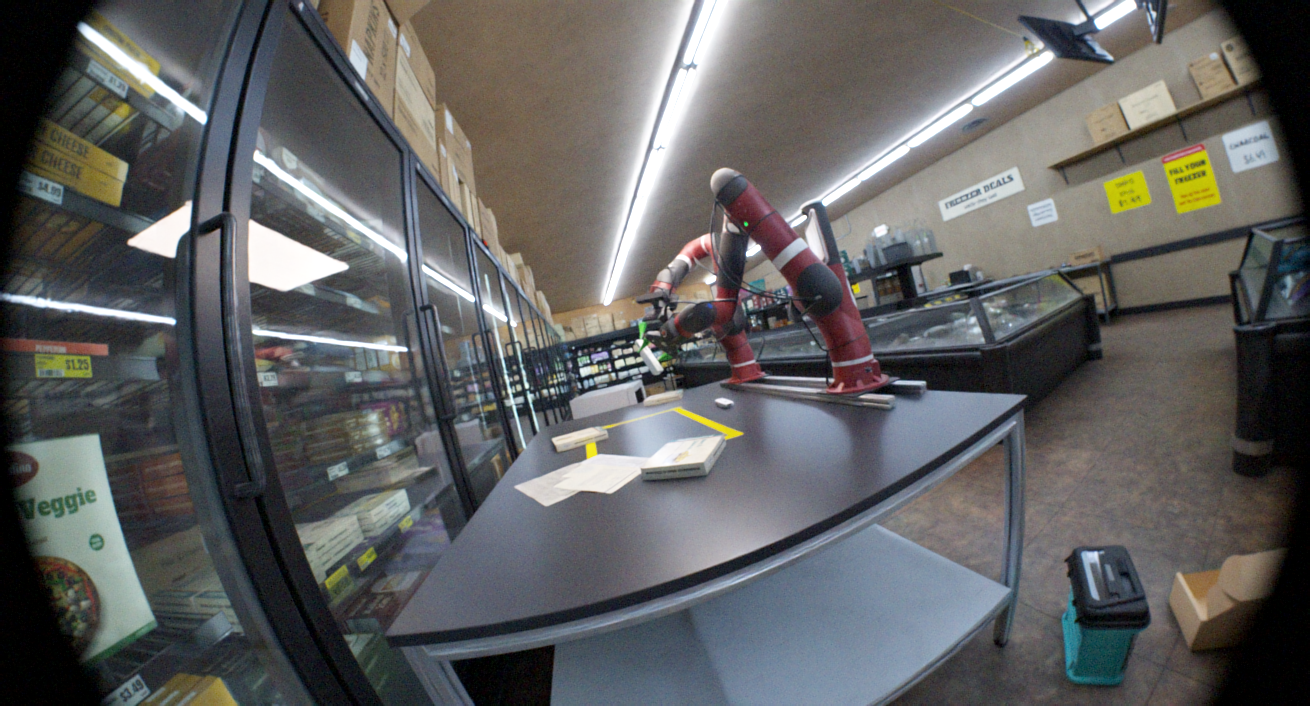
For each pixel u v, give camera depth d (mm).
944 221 5442
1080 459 1135
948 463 543
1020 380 1769
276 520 325
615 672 772
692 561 464
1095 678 342
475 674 699
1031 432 1597
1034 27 1284
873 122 3717
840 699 532
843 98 3158
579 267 7713
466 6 1431
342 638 350
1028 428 1656
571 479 962
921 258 3011
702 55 2349
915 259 2991
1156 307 2305
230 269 286
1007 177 4014
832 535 496
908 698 600
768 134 3787
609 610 411
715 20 1901
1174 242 1924
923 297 3196
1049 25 1269
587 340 12044
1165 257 2083
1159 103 1483
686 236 7352
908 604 721
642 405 2183
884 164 4907
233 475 276
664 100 2858
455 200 1822
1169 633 284
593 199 4597
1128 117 1887
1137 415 1125
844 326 1039
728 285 1177
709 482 745
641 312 13467
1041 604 642
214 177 282
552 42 1917
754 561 452
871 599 796
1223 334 1096
